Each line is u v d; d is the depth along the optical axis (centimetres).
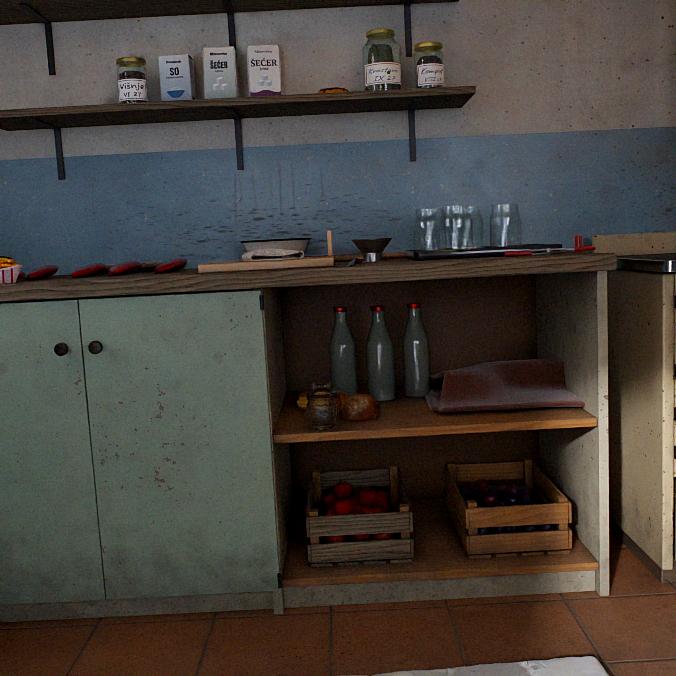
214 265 190.5
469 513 202.0
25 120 223.1
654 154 243.9
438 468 252.8
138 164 242.2
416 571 197.6
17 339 185.8
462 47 239.2
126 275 206.1
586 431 202.4
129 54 238.2
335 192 244.1
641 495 210.9
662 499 197.1
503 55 239.6
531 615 189.8
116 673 173.0
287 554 212.7
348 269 183.0
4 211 243.5
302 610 198.7
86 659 179.6
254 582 194.0
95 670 174.7
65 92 239.3
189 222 244.6
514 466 241.1
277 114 236.1
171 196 243.6
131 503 191.1
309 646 180.7
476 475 241.3
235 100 216.8
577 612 190.1
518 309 246.8
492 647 176.1
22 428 188.5
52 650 184.5
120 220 244.3
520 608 193.7
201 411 188.5
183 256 245.9
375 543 202.7
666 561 198.8
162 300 185.1
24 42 237.3
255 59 226.1
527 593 200.7
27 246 244.9
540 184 244.5
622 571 211.4
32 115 216.6
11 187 242.6
